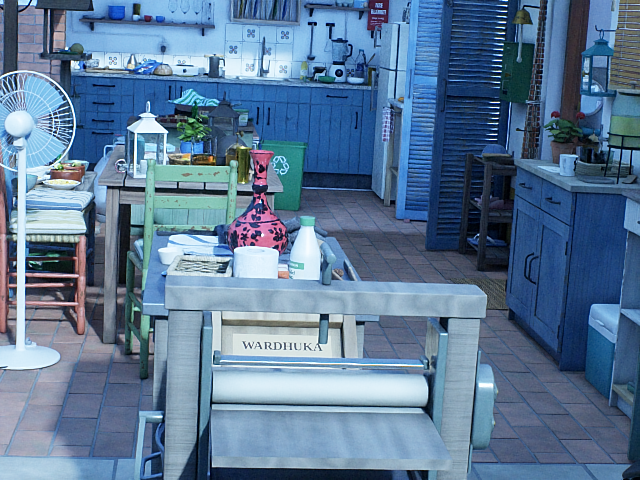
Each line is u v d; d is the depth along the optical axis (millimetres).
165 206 4688
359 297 1695
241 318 2419
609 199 5150
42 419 4293
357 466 1579
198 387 1701
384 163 9641
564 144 5835
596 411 4742
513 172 7221
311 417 1714
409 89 8755
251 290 1676
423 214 8957
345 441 1632
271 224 3135
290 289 1684
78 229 5341
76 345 5243
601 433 4487
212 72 10053
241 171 5227
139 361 5064
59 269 6402
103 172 5327
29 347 5054
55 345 5227
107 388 4695
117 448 4060
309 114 10144
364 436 1654
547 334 5412
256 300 1680
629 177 5328
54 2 7353
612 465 4160
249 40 10534
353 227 8563
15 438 4090
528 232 5792
